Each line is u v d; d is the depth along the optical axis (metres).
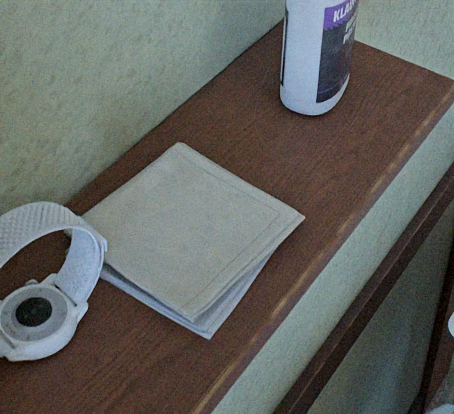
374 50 0.685
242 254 0.508
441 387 1.971
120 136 0.573
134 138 0.589
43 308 0.467
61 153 0.526
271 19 0.700
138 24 0.548
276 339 0.974
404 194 1.227
